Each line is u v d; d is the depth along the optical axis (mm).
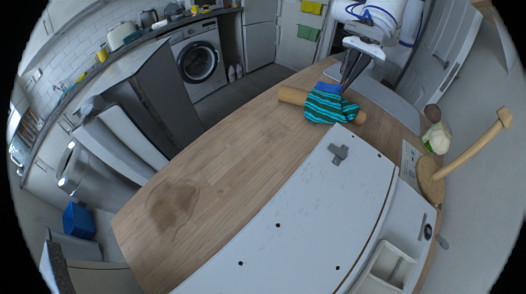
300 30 1377
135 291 114
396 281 99
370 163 202
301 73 471
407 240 137
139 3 576
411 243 132
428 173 240
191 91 1333
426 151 301
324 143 221
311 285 112
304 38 1429
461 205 135
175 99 633
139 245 162
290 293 107
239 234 159
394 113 380
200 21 902
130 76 276
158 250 166
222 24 1357
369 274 111
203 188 242
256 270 123
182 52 967
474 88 149
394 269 111
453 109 294
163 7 811
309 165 200
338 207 166
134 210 198
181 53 968
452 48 201
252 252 136
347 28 222
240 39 1383
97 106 235
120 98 318
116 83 263
